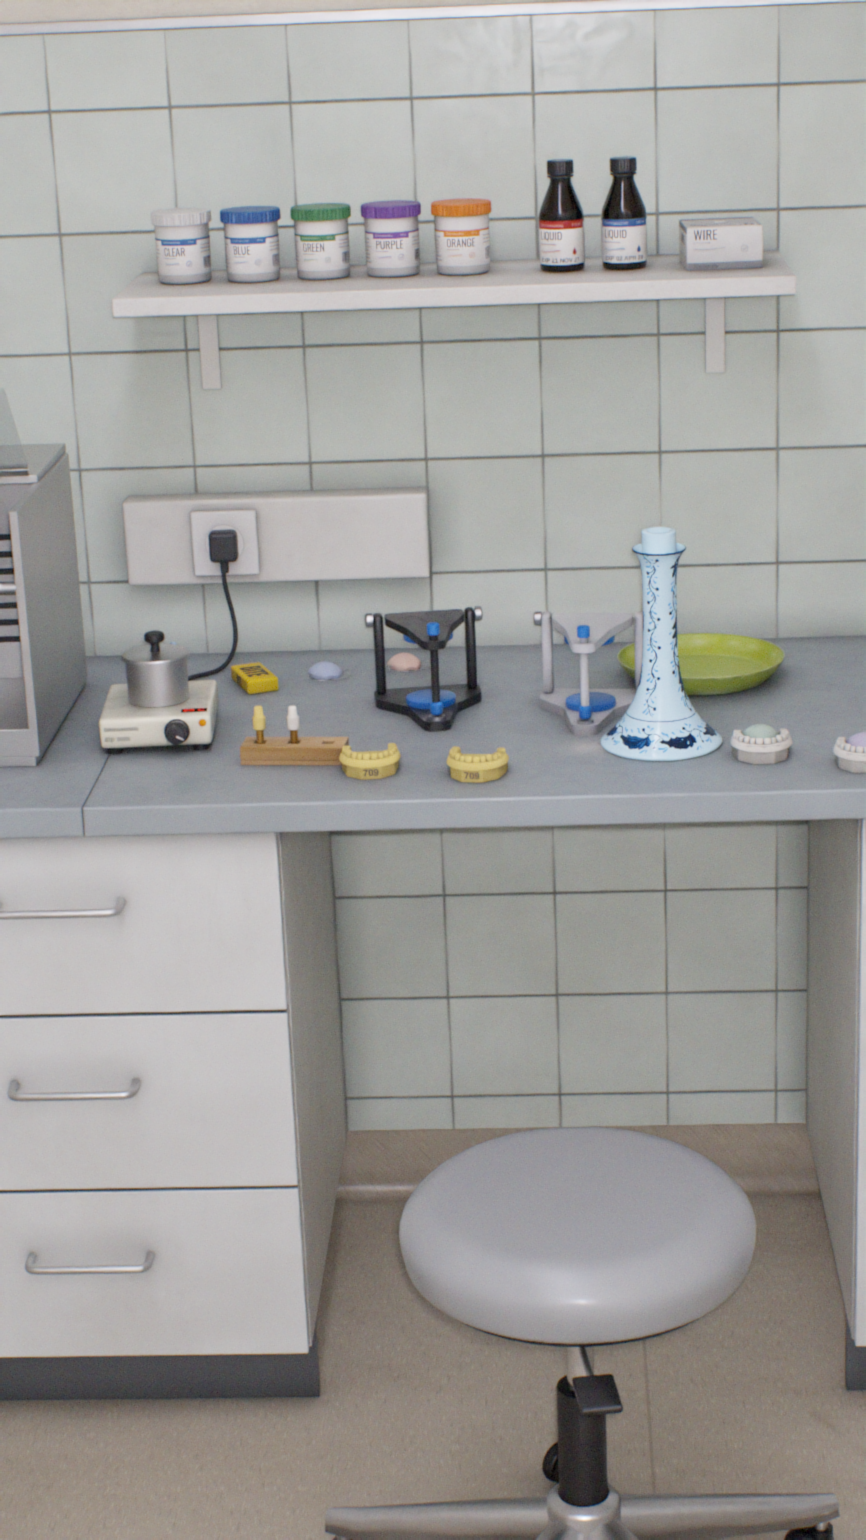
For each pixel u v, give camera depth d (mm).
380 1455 3048
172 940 2914
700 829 3477
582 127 3193
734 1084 3594
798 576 3361
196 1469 3036
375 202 3147
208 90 3198
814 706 3095
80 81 3201
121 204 3246
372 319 3279
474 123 3197
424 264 3235
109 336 3299
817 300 3248
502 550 3367
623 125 3190
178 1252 3040
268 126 3208
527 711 3122
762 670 3143
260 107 3202
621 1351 3246
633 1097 3606
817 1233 3513
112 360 3309
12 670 3301
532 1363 3228
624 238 3093
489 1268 2449
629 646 3271
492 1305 2437
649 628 2927
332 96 3194
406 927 3540
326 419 3322
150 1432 3114
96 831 2855
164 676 3033
